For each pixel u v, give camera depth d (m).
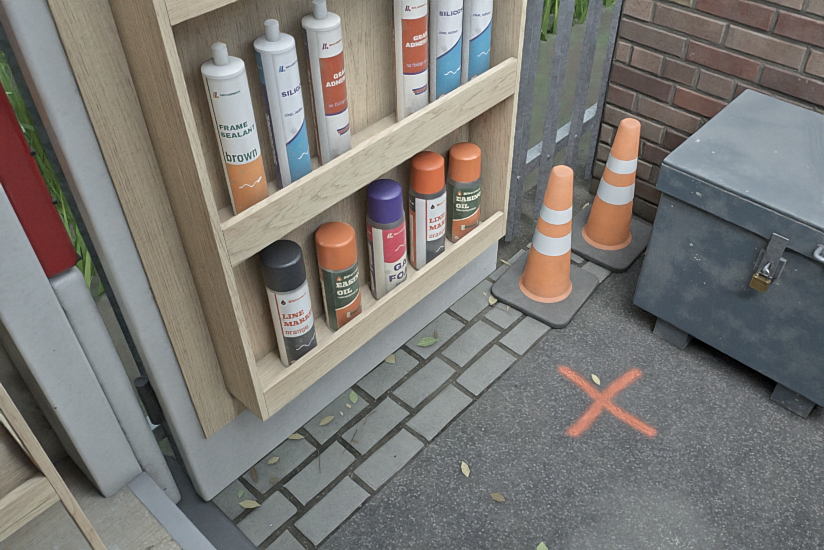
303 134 0.961
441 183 1.248
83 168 0.830
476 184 1.337
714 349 2.156
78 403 1.032
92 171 0.840
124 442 1.137
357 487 1.847
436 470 1.880
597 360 2.134
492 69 1.175
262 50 0.869
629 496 1.816
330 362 1.211
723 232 1.824
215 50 0.820
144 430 1.173
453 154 1.306
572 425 1.972
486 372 2.108
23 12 0.707
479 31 1.149
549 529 1.756
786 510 1.784
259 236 0.945
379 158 1.053
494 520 1.777
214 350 1.131
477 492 1.832
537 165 2.353
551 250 2.165
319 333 1.267
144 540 1.116
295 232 1.142
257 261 1.108
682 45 2.162
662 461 1.886
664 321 2.145
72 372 0.998
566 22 2.058
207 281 0.989
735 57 2.072
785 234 1.697
